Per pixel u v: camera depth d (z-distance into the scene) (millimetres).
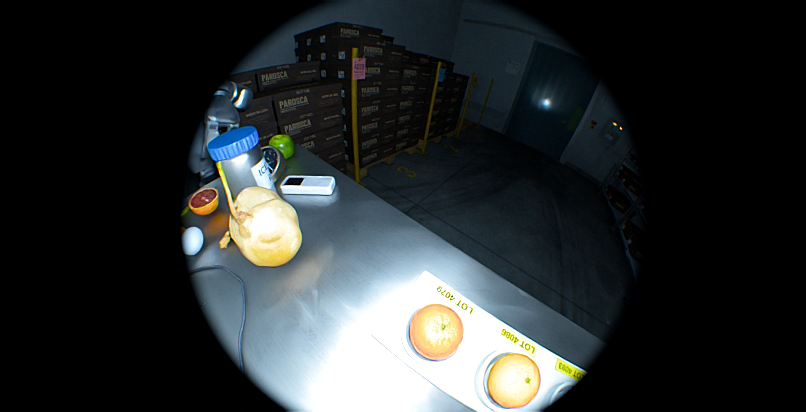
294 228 227
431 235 327
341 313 209
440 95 2136
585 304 1123
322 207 335
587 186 2980
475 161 2607
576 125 3088
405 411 138
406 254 290
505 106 3766
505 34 2770
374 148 1761
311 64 1036
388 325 199
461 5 2773
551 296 1171
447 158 2518
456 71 3943
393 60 1280
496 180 2297
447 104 2415
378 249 289
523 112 3692
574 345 196
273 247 198
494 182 2249
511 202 1986
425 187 1925
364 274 255
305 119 1033
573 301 1143
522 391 117
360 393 146
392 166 2139
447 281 266
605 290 1229
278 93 783
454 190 1967
